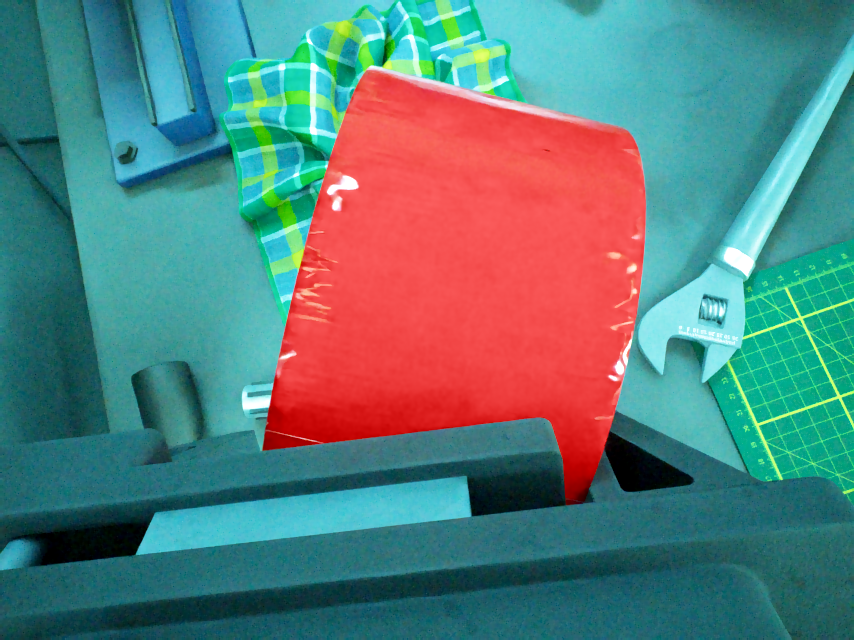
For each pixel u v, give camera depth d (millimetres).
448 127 125
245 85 486
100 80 524
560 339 112
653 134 467
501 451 87
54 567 80
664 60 478
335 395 112
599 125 141
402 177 116
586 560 71
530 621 69
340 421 114
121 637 74
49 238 612
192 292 488
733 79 468
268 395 440
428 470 87
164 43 486
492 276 112
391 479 88
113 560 79
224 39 516
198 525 86
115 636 74
